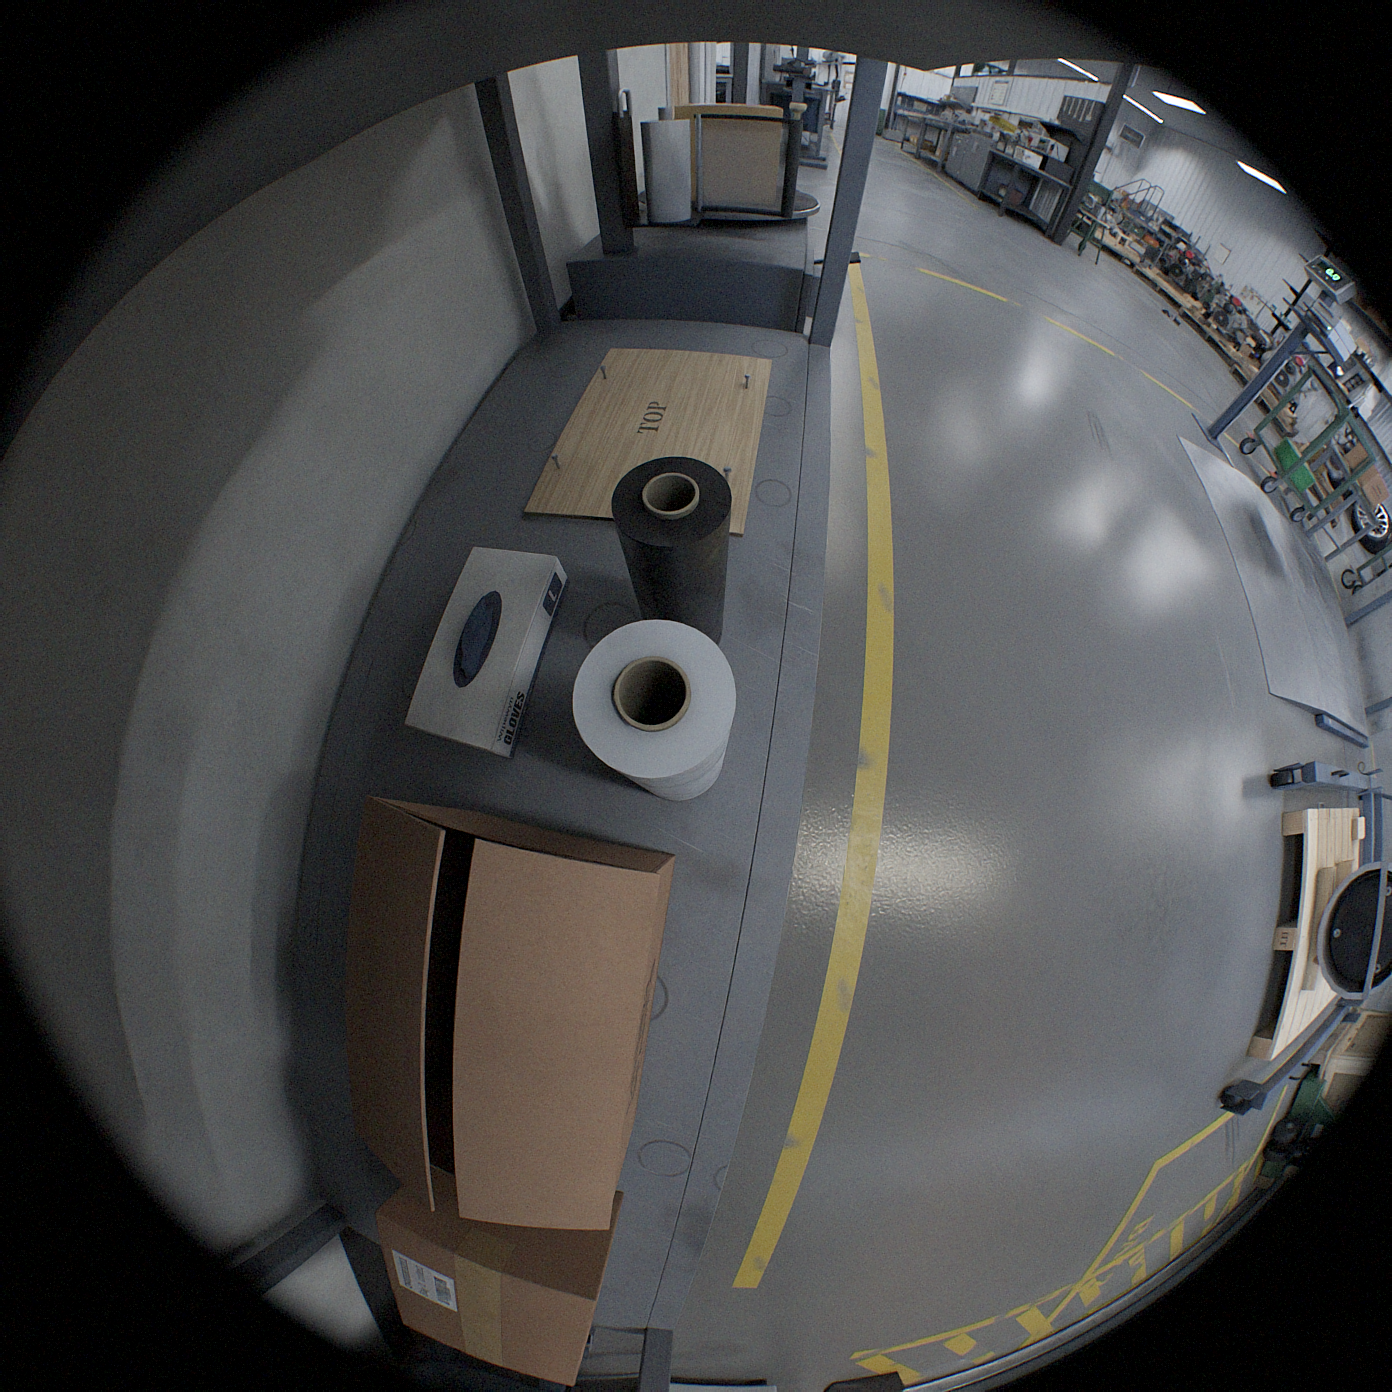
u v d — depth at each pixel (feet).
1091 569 2.686
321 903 1.408
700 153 1.722
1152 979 1.722
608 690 0.904
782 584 1.888
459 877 1.422
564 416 2.232
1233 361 6.108
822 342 2.474
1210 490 3.240
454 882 1.386
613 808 1.600
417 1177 0.504
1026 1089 1.583
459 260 1.628
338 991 1.281
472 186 1.340
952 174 8.969
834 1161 1.520
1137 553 2.780
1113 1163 1.161
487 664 1.551
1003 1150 1.427
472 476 2.100
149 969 0.523
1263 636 2.572
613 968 0.838
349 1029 0.734
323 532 1.514
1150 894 1.929
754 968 1.424
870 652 2.431
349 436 1.488
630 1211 1.019
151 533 0.648
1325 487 4.245
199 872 0.910
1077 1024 1.697
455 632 1.591
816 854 2.105
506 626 1.598
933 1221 1.255
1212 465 3.384
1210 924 1.782
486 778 1.622
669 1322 0.668
